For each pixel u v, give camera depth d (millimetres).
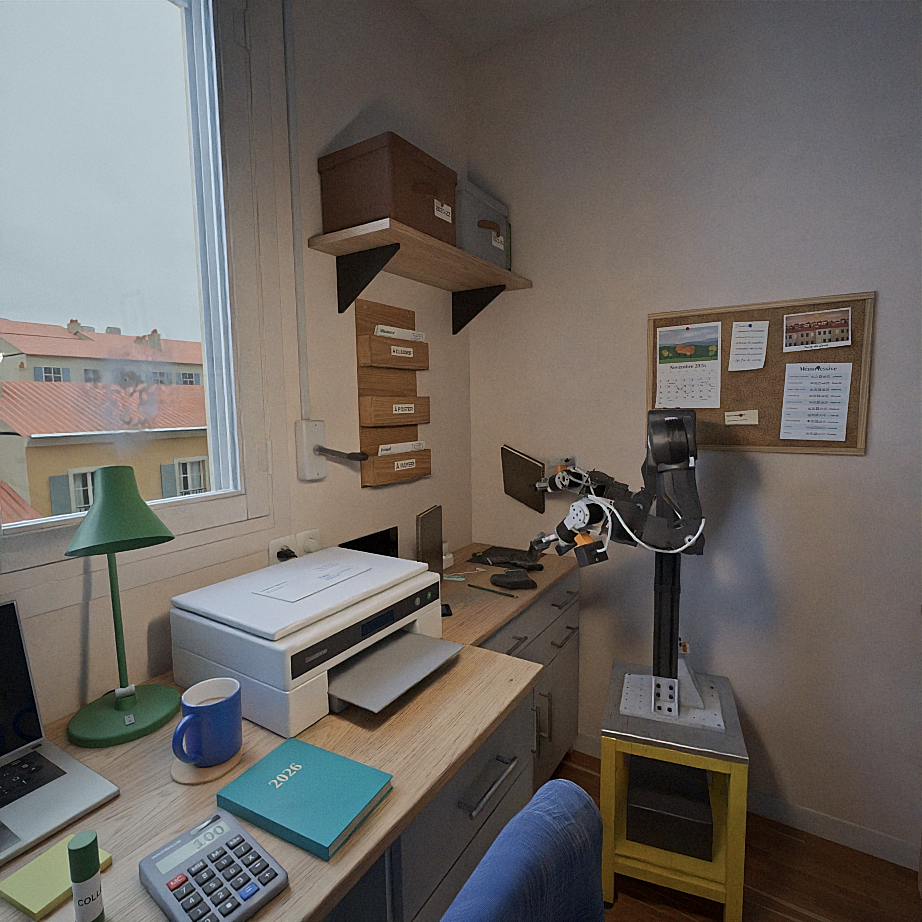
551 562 1776
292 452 1310
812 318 1407
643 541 1119
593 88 1663
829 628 1460
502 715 894
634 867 1271
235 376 1162
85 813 672
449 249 1383
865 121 1319
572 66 1692
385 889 726
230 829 626
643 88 1586
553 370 1823
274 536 1270
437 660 982
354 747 800
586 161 1696
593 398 1757
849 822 1475
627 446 1711
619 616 1779
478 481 2029
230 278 1143
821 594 1463
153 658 1042
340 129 1401
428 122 1722
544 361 1838
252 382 1193
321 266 1365
